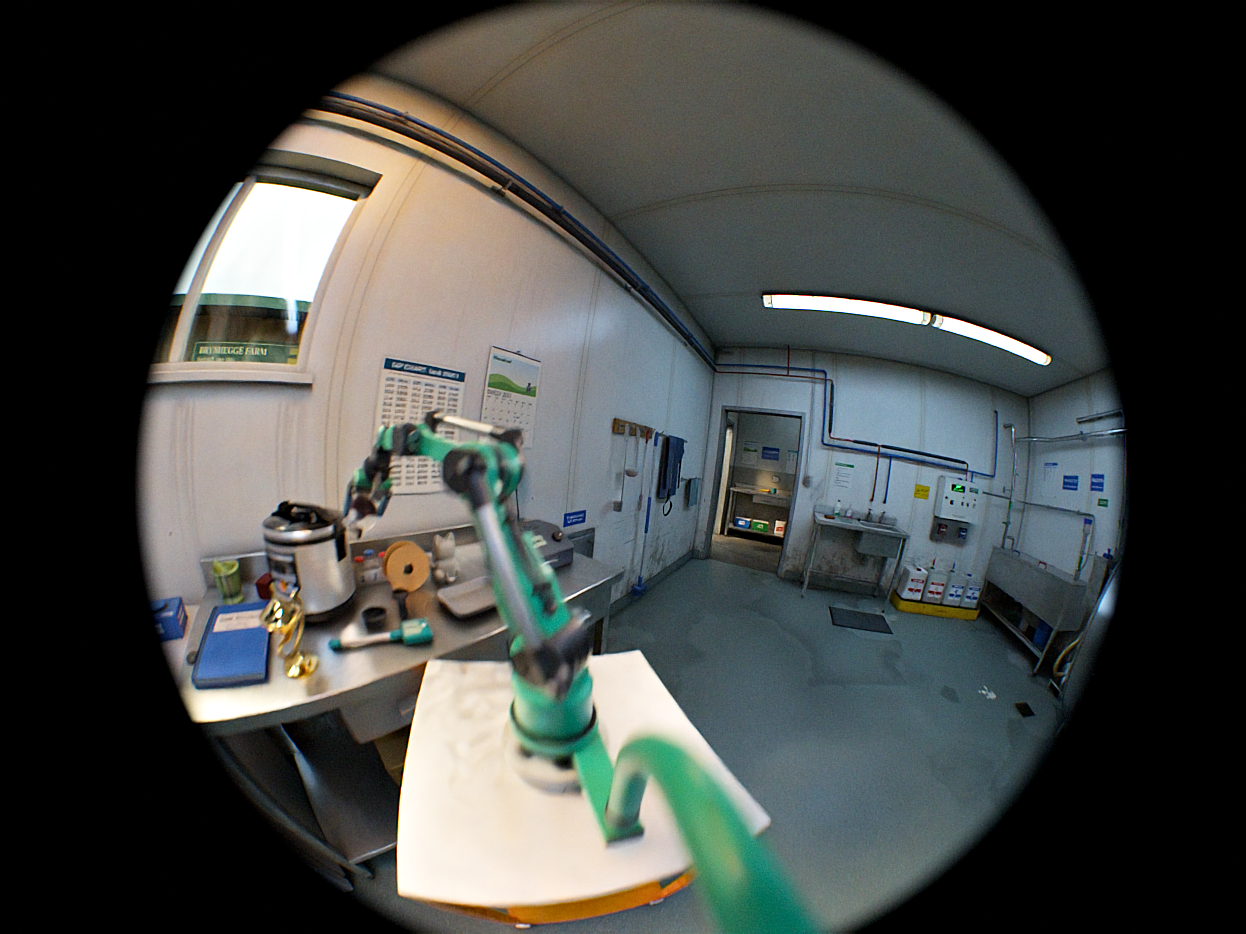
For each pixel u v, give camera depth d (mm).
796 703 1318
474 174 691
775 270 1751
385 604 564
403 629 475
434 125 398
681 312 2629
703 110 550
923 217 619
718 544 4754
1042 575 794
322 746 387
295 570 340
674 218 1407
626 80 413
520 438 327
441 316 856
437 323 851
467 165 605
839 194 810
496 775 237
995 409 1733
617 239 1605
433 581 752
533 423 1368
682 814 59
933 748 611
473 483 220
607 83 430
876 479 2692
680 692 1484
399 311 709
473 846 124
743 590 3011
